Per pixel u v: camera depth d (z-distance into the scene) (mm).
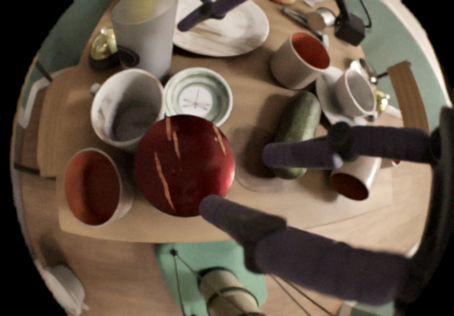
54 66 623
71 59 669
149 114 264
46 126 418
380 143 67
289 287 1067
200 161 163
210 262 794
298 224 314
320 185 336
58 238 700
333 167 88
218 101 292
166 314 836
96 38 202
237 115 308
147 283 847
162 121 161
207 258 793
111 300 746
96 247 792
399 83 577
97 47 209
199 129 168
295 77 302
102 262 787
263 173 307
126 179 202
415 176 1733
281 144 115
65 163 219
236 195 291
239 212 77
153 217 254
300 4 414
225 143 174
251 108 317
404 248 1542
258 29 330
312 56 324
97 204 230
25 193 608
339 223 1230
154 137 156
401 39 565
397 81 585
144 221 249
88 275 732
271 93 332
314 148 94
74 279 645
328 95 359
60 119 444
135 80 199
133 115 257
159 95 201
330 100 360
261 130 316
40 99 726
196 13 128
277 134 308
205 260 790
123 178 188
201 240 268
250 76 325
